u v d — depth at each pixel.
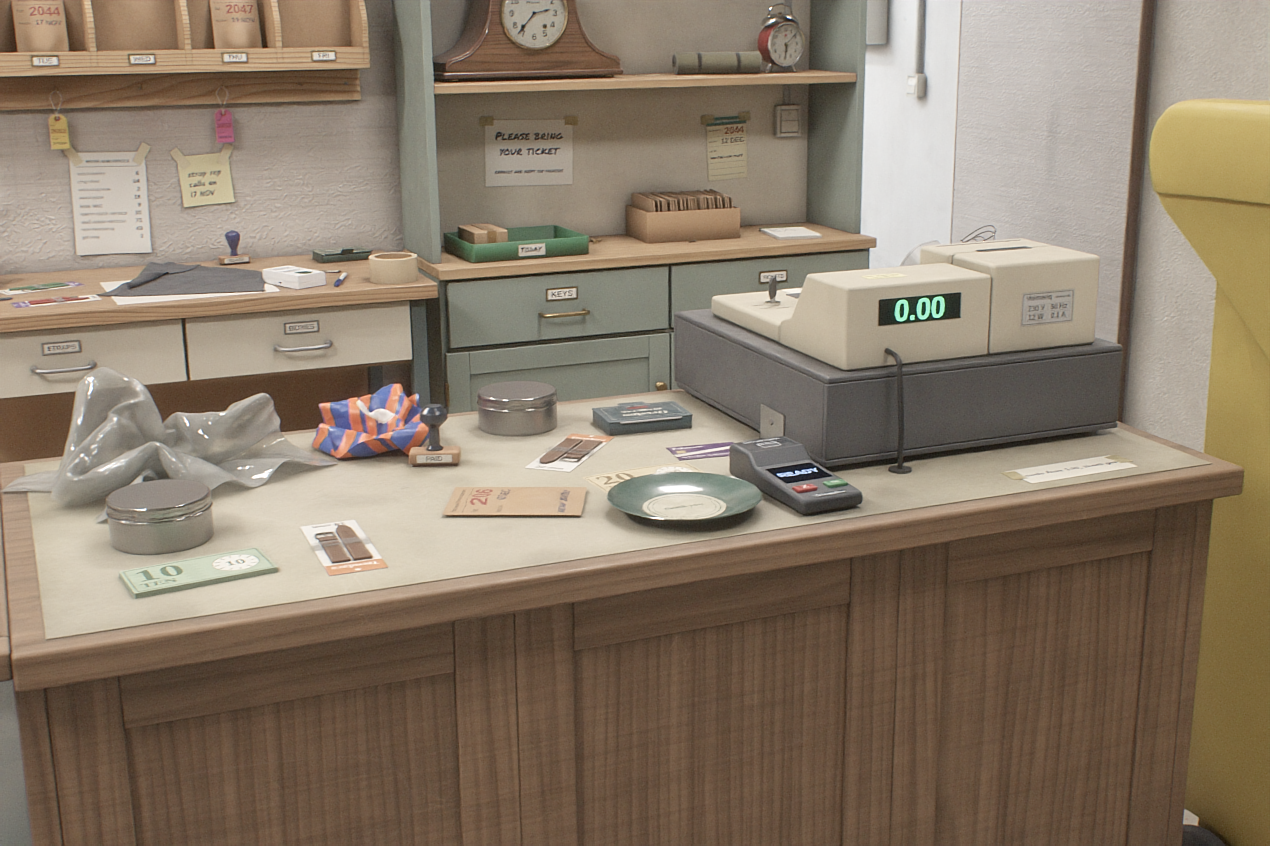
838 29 3.649
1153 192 4.273
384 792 1.493
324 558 1.511
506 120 3.529
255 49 3.177
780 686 1.647
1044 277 1.846
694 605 1.575
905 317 1.781
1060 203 4.570
